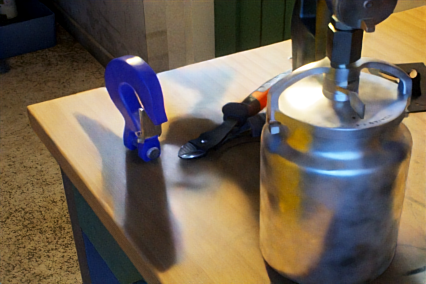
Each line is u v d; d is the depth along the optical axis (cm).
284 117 48.0
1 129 210.2
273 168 50.2
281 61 83.6
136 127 66.2
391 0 42.4
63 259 166.3
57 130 72.8
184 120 73.9
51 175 192.0
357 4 42.1
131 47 213.1
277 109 48.4
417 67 81.7
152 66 207.6
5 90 228.0
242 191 64.5
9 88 228.9
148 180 66.0
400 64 82.3
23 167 195.1
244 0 186.7
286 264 54.2
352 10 42.3
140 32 203.0
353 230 50.6
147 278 58.7
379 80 51.3
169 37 204.6
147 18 197.9
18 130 209.6
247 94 77.8
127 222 61.3
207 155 68.5
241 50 197.2
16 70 238.3
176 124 73.3
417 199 63.2
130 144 68.8
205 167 67.4
